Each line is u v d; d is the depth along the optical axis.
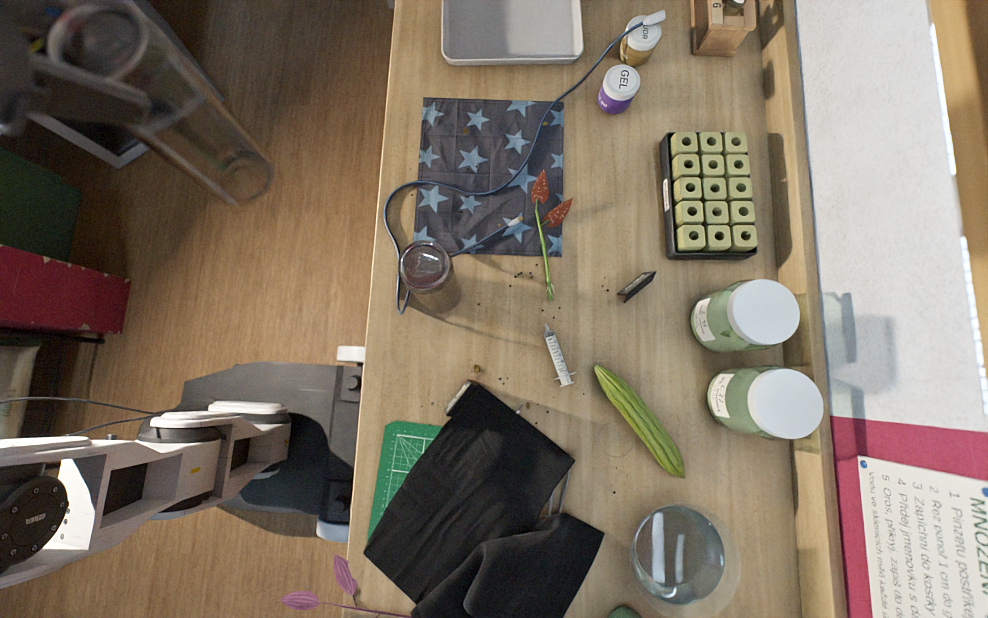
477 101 0.724
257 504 1.312
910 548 0.462
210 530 1.459
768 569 0.605
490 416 0.639
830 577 0.548
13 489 0.528
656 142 0.712
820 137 0.624
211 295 1.593
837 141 0.592
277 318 1.578
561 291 0.672
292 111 1.714
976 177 0.261
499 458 0.621
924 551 0.448
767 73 0.718
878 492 0.503
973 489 0.405
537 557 0.588
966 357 0.421
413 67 0.737
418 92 0.729
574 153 0.710
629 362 0.653
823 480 0.567
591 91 0.728
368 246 1.621
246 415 1.193
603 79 0.731
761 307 0.552
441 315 0.666
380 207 0.696
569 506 0.620
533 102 0.723
